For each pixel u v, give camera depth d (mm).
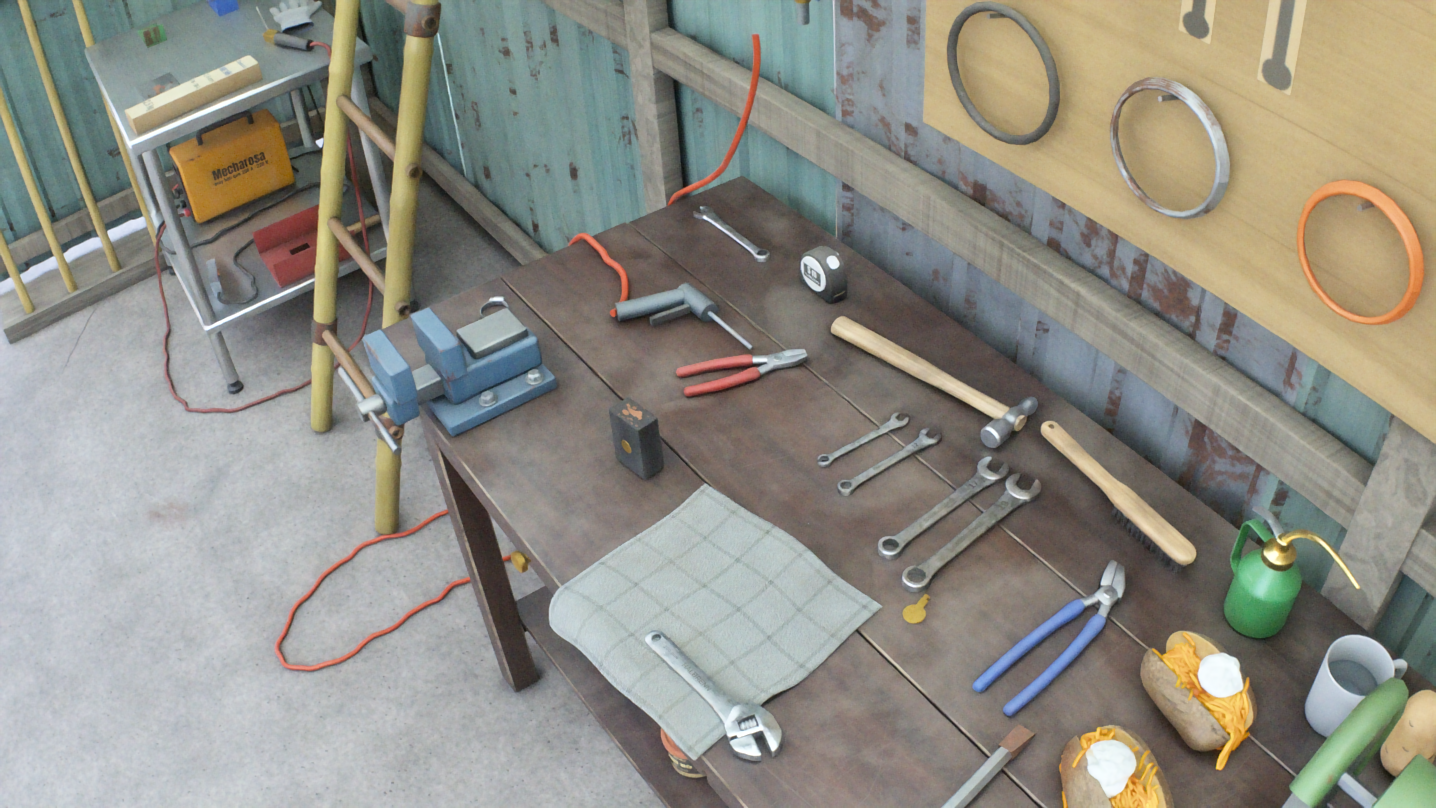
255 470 2793
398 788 2124
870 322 1698
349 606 2464
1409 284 958
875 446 1511
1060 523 1394
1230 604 1246
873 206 1834
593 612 1334
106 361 3167
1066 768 1102
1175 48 1115
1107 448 1481
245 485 2755
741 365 1633
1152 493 1418
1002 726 1191
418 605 2459
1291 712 1161
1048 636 1272
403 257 2257
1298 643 1227
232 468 2802
